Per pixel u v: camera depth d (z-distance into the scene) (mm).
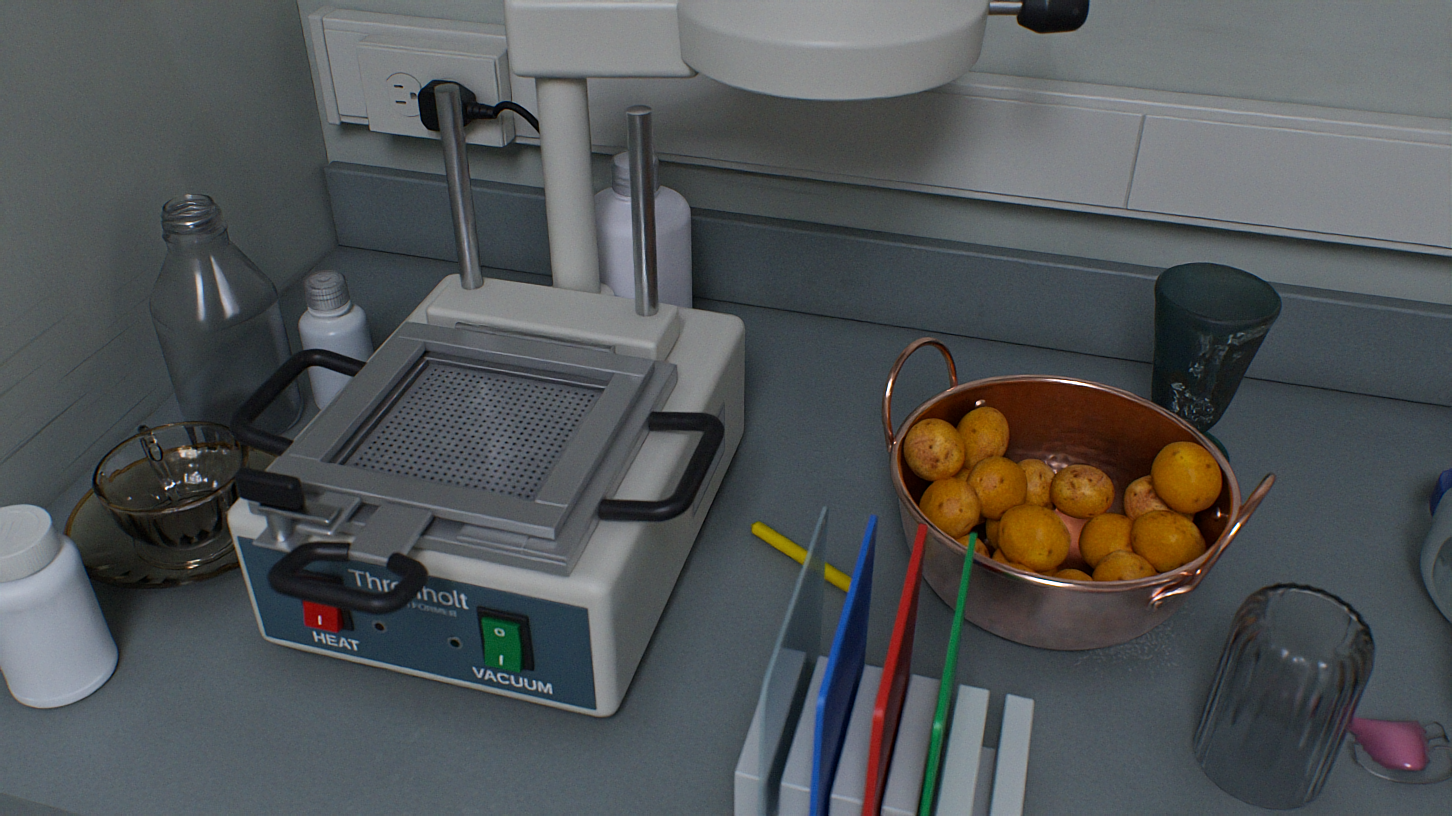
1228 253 921
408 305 1038
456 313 773
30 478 818
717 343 791
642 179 716
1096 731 679
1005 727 617
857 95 649
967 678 709
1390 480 852
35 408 813
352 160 1088
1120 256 945
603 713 667
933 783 554
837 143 924
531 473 670
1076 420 825
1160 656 723
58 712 689
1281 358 934
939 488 741
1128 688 703
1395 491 843
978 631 739
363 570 651
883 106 898
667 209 846
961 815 576
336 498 637
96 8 808
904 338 997
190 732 678
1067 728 680
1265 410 918
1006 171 900
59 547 668
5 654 666
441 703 694
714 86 925
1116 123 859
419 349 749
